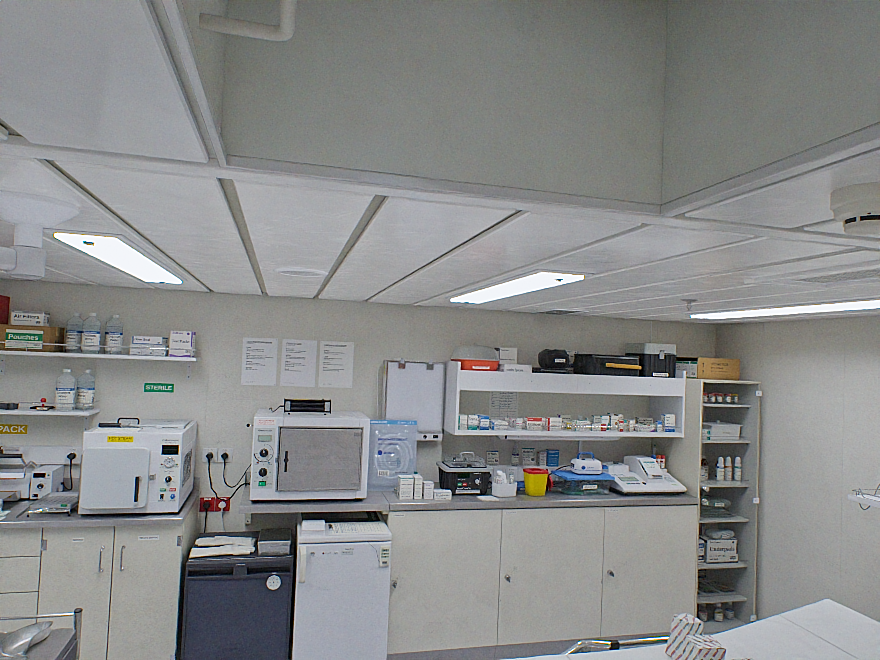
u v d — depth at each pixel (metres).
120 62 0.691
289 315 3.807
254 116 1.077
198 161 1.053
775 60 0.989
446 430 3.847
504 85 1.195
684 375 4.058
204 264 2.410
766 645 2.378
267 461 3.273
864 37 0.835
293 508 3.258
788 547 3.826
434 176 1.156
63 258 2.413
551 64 1.221
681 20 1.238
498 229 1.518
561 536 3.650
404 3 1.149
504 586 3.554
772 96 0.991
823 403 3.633
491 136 1.186
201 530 3.650
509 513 3.572
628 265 1.978
